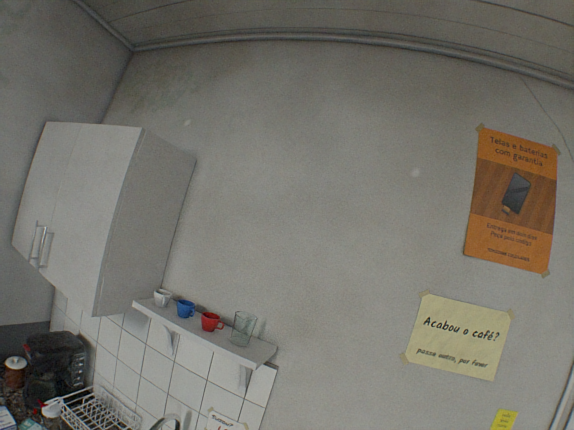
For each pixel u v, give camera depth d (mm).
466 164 747
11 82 768
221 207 955
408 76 844
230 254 915
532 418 543
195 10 945
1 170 828
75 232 757
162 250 947
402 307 736
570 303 576
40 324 1098
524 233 659
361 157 846
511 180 694
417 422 654
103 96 1234
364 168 837
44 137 948
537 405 548
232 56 1075
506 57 712
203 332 742
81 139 834
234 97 1027
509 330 628
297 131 923
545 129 678
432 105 806
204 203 978
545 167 664
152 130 1129
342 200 840
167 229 951
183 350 897
